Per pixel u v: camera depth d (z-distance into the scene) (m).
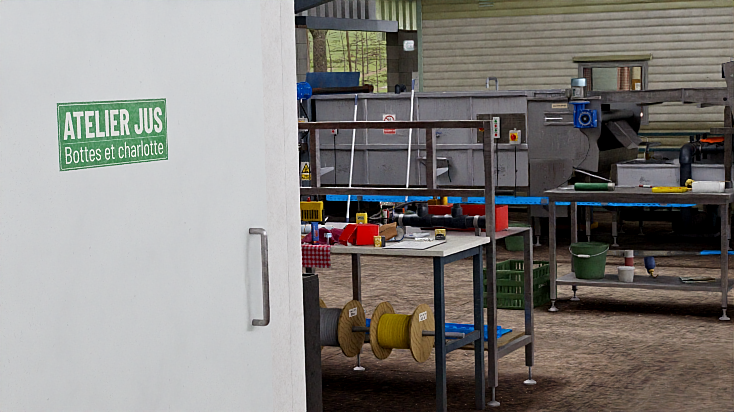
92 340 3.851
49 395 3.692
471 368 8.398
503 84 18.121
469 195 7.384
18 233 3.573
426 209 7.642
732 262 12.690
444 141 14.629
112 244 3.925
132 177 4.003
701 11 16.910
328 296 11.321
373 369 8.442
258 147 4.618
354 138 14.927
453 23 18.350
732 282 10.042
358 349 7.435
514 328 9.682
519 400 7.541
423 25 18.541
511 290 10.451
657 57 17.199
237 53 4.493
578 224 15.648
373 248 6.945
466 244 7.030
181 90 4.215
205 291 4.351
